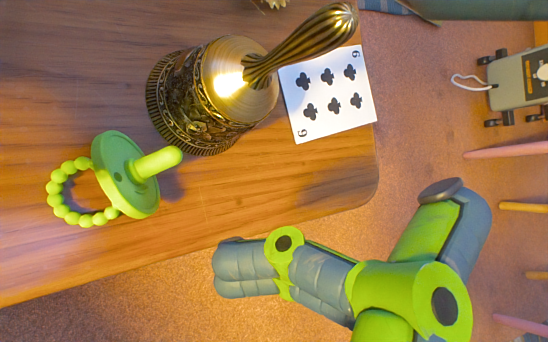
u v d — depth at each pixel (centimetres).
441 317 7.6
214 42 19.5
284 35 29.2
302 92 29.6
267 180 27.7
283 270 12.4
